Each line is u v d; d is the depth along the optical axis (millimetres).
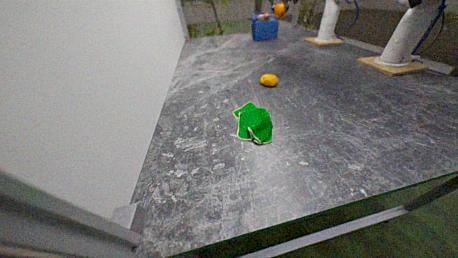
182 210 274
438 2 526
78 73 231
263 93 580
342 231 746
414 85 567
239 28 6673
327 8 946
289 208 268
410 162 324
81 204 199
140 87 411
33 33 181
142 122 388
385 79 615
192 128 445
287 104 515
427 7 546
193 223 257
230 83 660
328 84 607
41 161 166
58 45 208
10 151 143
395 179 297
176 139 414
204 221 259
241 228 248
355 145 366
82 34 252
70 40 228
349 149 358
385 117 438
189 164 349
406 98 505
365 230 916
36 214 130
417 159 329
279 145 379
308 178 308
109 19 331
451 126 398
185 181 317
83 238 166
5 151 140
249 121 428
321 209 264
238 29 6492
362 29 5234
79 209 159
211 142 399
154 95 492
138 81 406
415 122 416
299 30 1467
